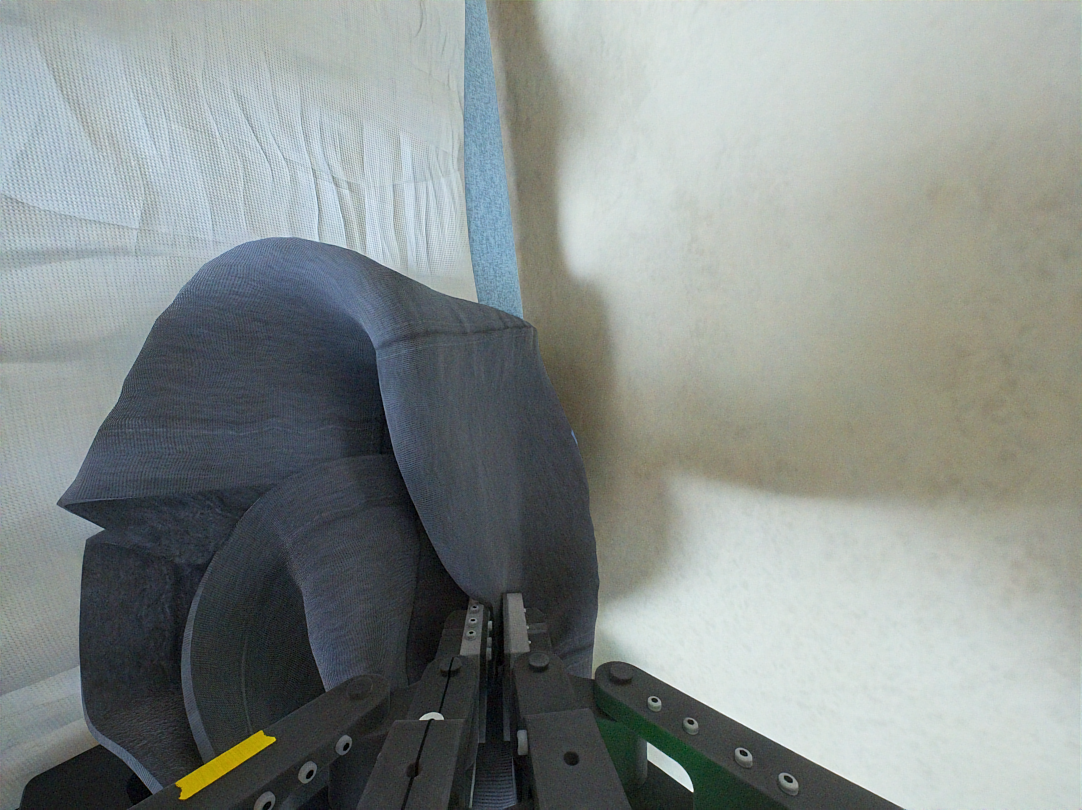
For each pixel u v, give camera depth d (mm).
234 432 95
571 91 200
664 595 231
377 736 67
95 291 86
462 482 119
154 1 88
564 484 172
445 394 119
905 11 106
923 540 134
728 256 163
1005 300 107
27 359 79
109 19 83
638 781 70
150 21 88
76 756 83
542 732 56
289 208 115
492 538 126
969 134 104
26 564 80
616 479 240
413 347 104
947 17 100
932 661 139
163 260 95
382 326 100
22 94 74
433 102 147
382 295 101
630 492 234
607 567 264
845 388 142
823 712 174
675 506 212
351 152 127
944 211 112
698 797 57
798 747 187
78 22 79
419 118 143
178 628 100
